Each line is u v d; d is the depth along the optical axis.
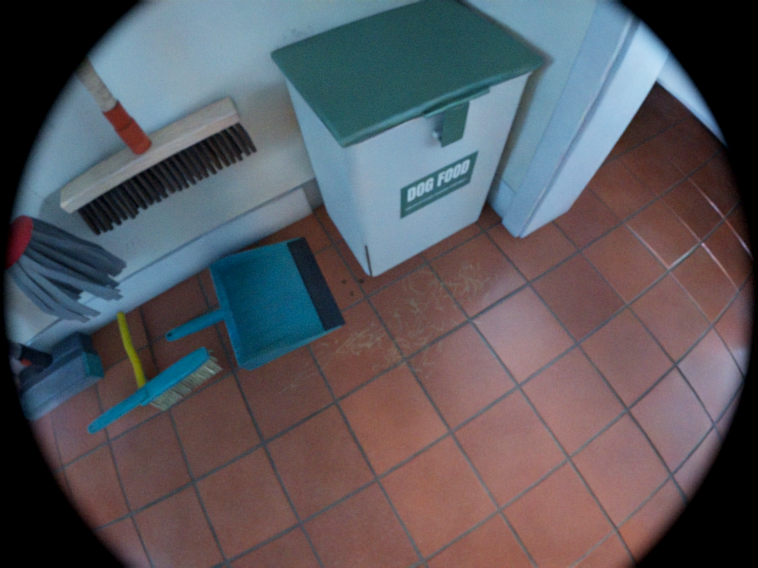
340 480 0.562
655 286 0.668
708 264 0.680
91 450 0.596
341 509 0.543
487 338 0.647
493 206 0.761
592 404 0.585
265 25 0.417
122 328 0.663
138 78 0.382
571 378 0.607
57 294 0.437
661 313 0.644
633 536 0.485
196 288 0.728
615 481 0.528
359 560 0.509
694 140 0.840
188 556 0.515
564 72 0.426
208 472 0.577
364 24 0.452
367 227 0.536
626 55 0.335
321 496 0.553
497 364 0.626
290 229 0.775
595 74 0.376
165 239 0.629
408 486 0.552
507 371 0.622
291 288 0.709
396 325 0.668
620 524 0.499
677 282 0.671
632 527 0.492
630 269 0.687
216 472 0.574
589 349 0.626
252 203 0.680
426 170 0.490
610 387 0.596
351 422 0.600
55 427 0.612
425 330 0.661
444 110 0.380
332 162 0.469
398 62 0.407
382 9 0.479
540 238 0.729
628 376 0.599
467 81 0.385
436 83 0.386
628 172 0.795
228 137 0.475
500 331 0.651
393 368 0.636
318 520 0.537
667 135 0.847
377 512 0.538
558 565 0.483
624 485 0.524
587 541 0.494
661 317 0.640
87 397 0.639
